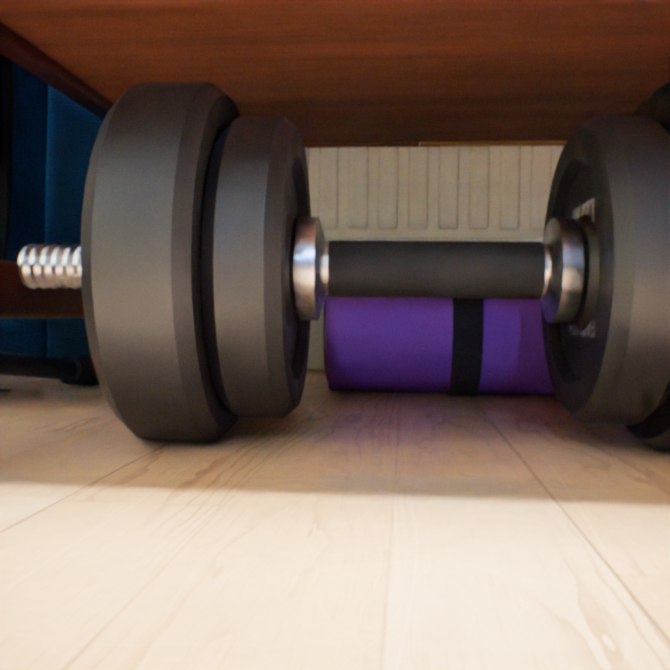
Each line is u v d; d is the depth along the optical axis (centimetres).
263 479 30.8
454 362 60.1
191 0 40.5
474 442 40.6
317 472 32.3
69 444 38.5
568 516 25.6
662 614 17.2
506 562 20.7
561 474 32.5
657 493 29.2
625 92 55.9
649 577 19.6
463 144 72.1
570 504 27.3
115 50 48.3
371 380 62.5
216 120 36.3
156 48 47.8
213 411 36.5
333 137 71.1
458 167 82.1
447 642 15.6
